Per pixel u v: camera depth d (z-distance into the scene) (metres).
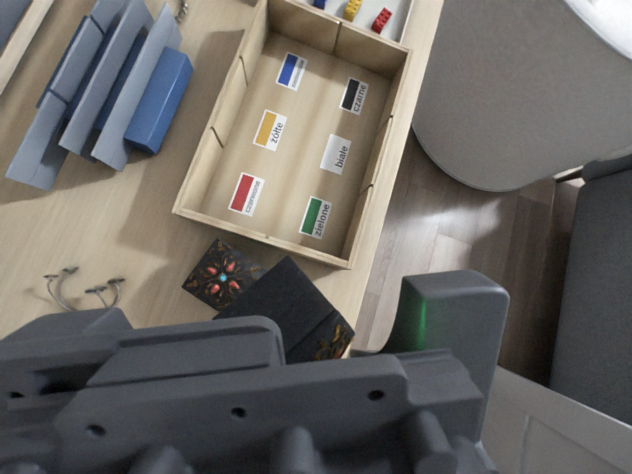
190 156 0.301
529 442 0.832
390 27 0.358
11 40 0.269
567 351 0.951
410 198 1.146
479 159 0.930
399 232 1.120
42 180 0.257
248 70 0.300
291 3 0.287
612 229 0.933
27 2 0.279
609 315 0.866
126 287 0.275
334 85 0.333
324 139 0.322
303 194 0.310
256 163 0.306
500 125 0.748
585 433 0.698
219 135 0.278
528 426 0.849
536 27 0.508
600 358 0.853
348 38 0.307
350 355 0.150
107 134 0.245
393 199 1.134
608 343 0.846
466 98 0.757
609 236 0.935
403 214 1.132
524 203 1.230
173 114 0.294
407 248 1.117
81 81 0.263
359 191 0.321
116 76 0.268
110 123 0.244
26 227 0.268
